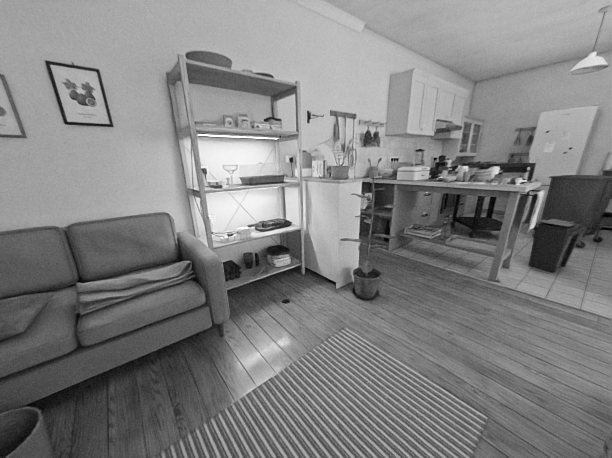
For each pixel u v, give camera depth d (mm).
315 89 2548
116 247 1558
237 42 1975
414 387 1235
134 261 1614
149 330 1289
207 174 2031
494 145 4799
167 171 1882
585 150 3716
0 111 1312
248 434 1039
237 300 2064
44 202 1507
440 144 4546
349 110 2919
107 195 1689
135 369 1388
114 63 1555
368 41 2848
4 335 979
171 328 1361
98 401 1204
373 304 1964
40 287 1361
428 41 3125
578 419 1073
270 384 1268
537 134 3846
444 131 4012
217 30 1867
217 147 2071
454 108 3890
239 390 1246
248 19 1986
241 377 1321
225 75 1680
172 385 1282
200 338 1628
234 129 1721
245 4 1946
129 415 1133
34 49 1343
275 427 1064
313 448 983
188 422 1096
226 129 1698
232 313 1887
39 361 1015
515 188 1978
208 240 1794
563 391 1202
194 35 1784
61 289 1440
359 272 2122
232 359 1444
